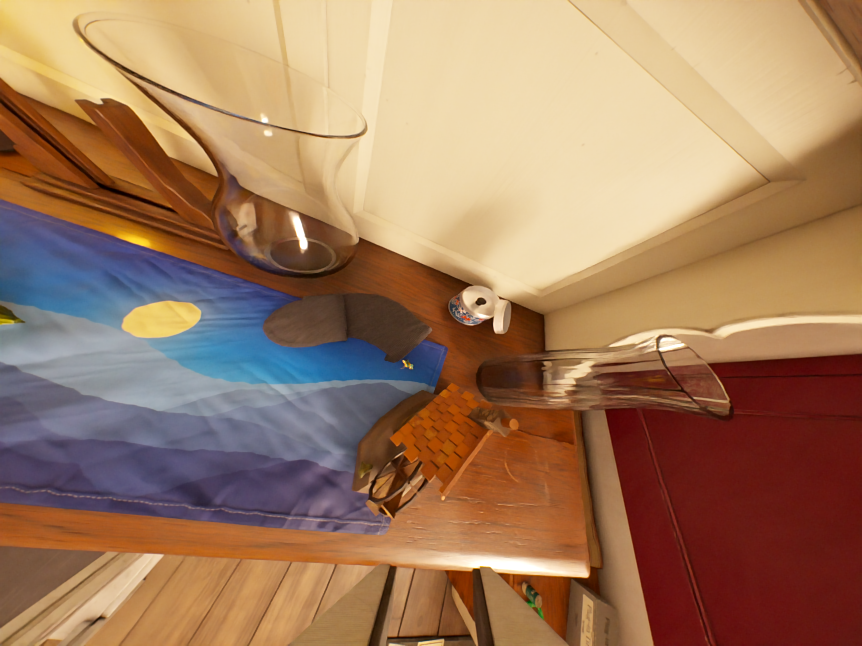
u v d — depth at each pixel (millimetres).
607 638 527
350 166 233
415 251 336
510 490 225
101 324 169
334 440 188
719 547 380
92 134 252
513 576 574
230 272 230
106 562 304
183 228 228
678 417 514
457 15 134
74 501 125
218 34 166
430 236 309
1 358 142
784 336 371
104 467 135
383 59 158
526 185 216
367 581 52
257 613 620
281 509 155
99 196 205
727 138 154
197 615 583
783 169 160
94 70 209
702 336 425
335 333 222
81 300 172
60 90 229
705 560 384
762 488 377
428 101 174
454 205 255
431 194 248
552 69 144
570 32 130
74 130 246
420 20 138
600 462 824
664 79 137
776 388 417
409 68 159
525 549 202
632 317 270
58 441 134
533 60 143
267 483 159
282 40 159
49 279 171
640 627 557
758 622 322
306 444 179
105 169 236
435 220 281
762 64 121
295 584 672
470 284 385
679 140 162
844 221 169
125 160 251
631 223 226
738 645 324
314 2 137
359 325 249
